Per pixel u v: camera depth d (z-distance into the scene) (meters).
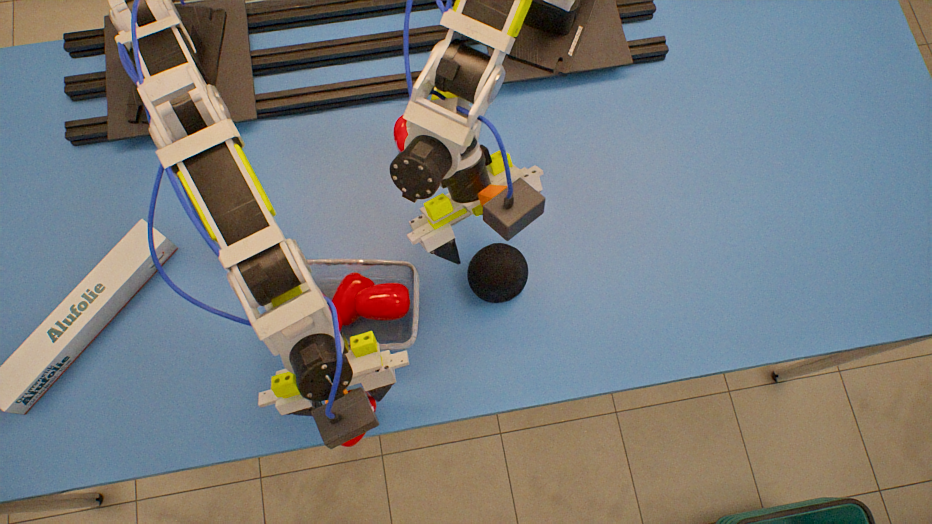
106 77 1.130
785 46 1.216
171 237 1.090
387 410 1.018
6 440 0.995
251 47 1.194
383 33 1.172
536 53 1.148
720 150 1.154
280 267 0.776
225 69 1.139
